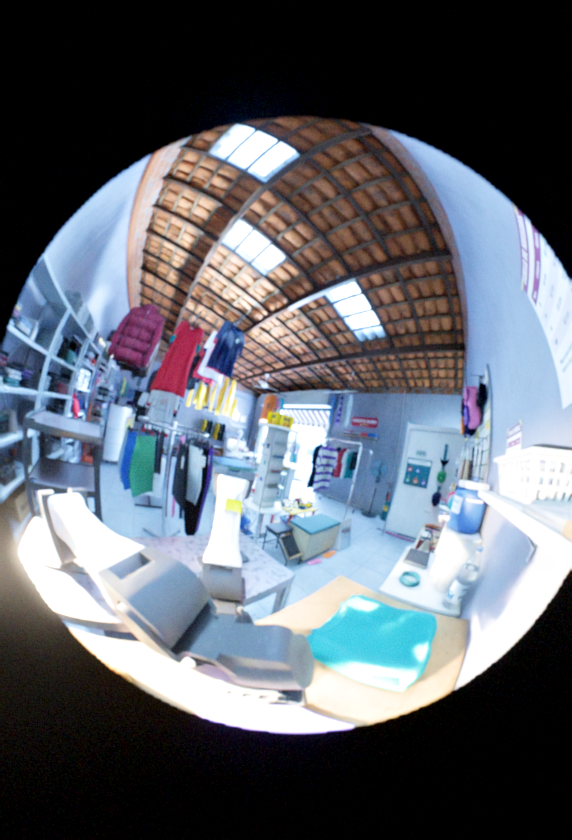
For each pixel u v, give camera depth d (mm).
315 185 735
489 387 787
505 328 379
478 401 909
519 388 347
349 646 211
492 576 215
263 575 501
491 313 503
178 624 51
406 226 943
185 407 6362
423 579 569
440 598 389
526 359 255
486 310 571
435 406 3409
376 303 2220
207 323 3837
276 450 1528
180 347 1728
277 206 1063
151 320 1445
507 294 246
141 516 1480
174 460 4456
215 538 258
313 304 2690
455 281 1221
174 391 1765
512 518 104
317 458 2659
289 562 1656
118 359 1299
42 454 383
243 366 5977
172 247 1625
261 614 844
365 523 3200
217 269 2242
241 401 8127
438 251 947
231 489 338
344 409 5204
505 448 492
